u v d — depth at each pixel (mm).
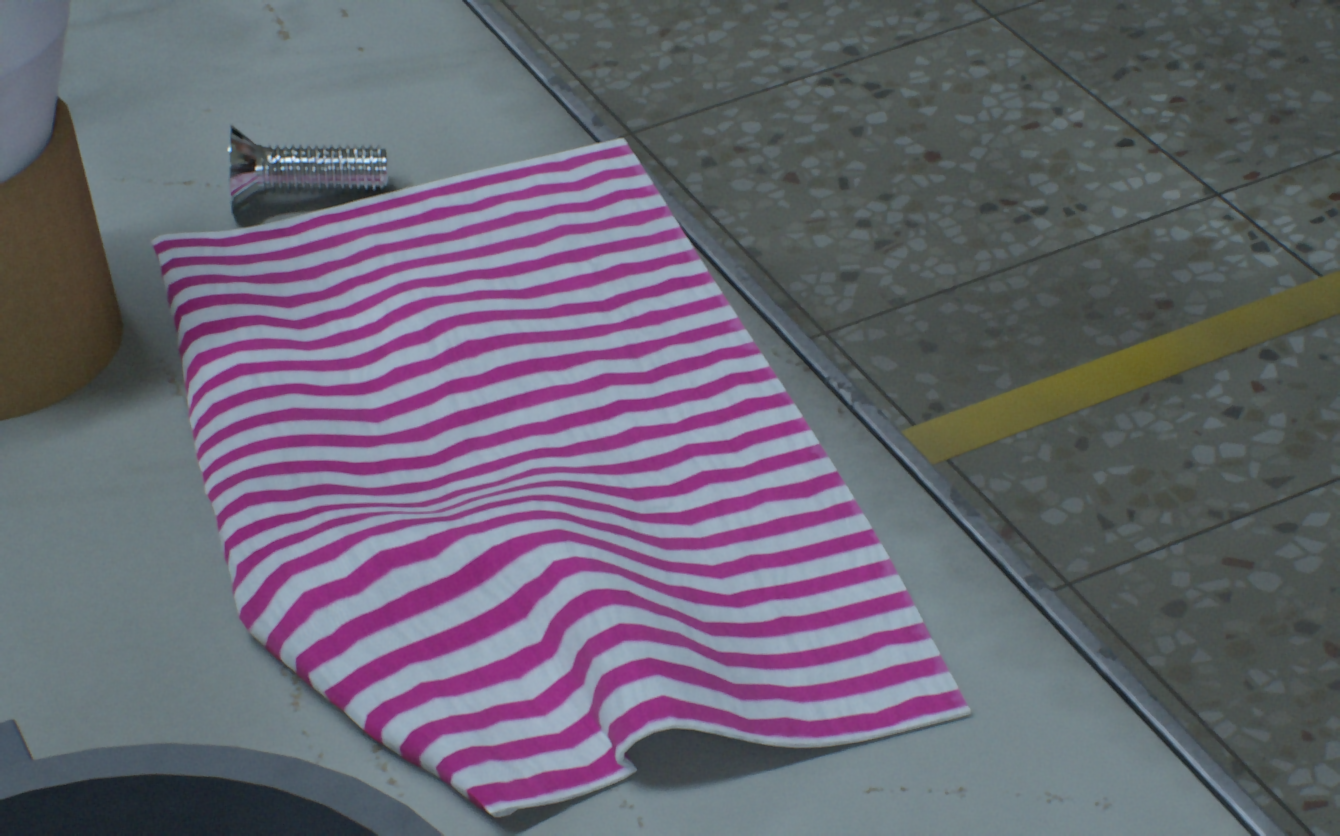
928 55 2248
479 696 467
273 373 538
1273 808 1587
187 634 493
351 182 591
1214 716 1647
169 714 477
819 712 461
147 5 670
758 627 477
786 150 2158
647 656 456
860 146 2153
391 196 592
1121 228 2039
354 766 464
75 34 662
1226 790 443
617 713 451
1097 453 1844
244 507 502
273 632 479
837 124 2180
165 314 569
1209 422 1858
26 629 498
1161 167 2095
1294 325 1930
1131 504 1801
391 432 529
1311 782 1600
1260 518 1779
